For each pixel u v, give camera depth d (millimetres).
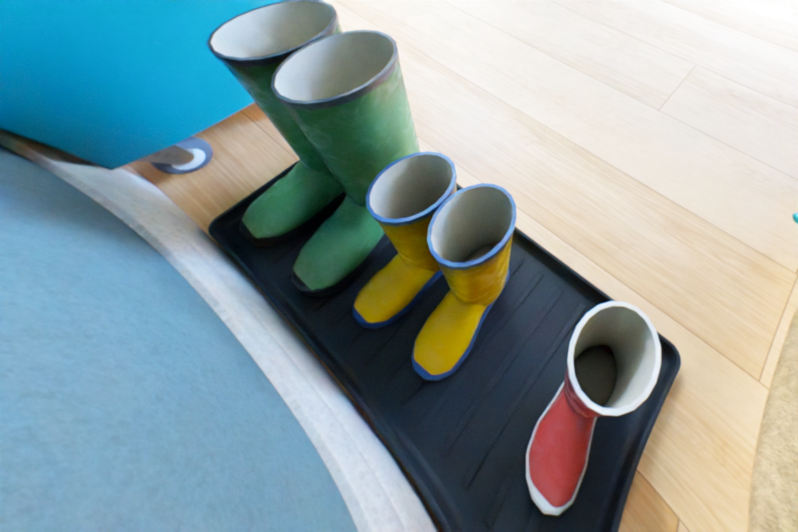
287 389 450
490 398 562
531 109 895
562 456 492
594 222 728
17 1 549
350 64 552
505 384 572
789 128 861
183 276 526
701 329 621
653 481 521
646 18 1095
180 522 258
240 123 870
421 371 554
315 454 411
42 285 351
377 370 582
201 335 417
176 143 745
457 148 829
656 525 504
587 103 906
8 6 549
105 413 275
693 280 666
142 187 694
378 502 411
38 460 242
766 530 488
